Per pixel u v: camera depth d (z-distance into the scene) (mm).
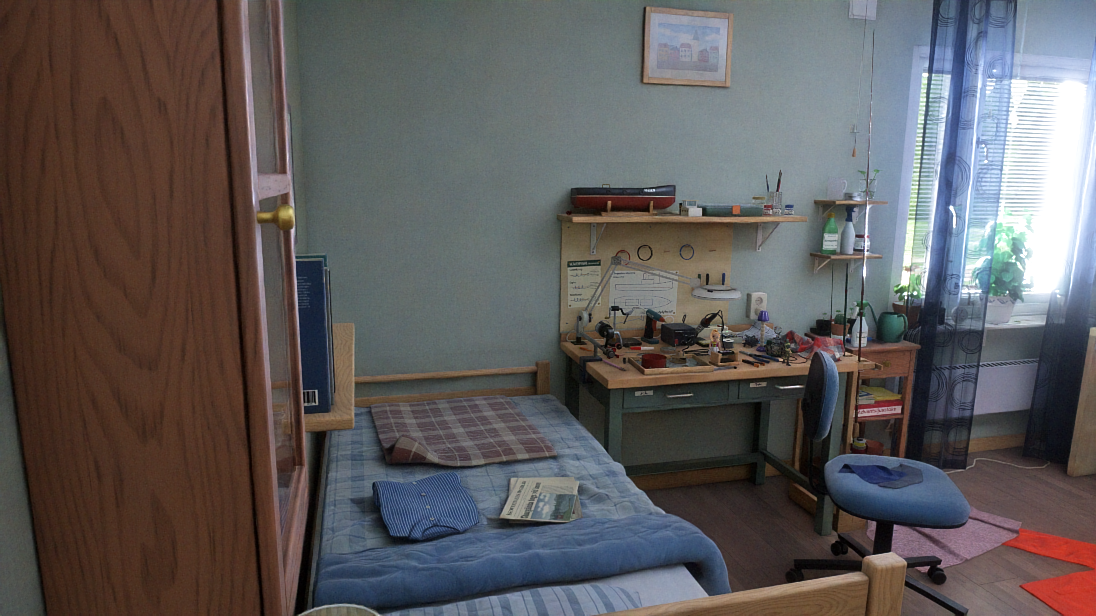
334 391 1021
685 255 3088
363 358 2816
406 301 2819
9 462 369
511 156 2821
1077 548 2748
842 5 3078
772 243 3205
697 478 3318
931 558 2505
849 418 2783
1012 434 3809
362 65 2613
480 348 2935
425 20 2642
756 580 2534
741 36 2982
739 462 3211
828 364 2257
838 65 3126
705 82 2956
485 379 2966
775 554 2711
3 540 359
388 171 2708
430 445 2300
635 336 3076
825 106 3147
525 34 2747
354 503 1928
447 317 2874
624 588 1580
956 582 2525
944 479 2331
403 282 2802
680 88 2953
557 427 2528
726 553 2716
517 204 2864
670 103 2954
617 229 2983
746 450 3376
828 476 2410
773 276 3238
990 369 3557
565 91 2829
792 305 3293
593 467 2188
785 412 3394
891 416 3134
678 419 3246
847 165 3232
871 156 3257
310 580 1628
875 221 3328
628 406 2515
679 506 3104
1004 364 3656
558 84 2817
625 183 2968
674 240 3061
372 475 2109
